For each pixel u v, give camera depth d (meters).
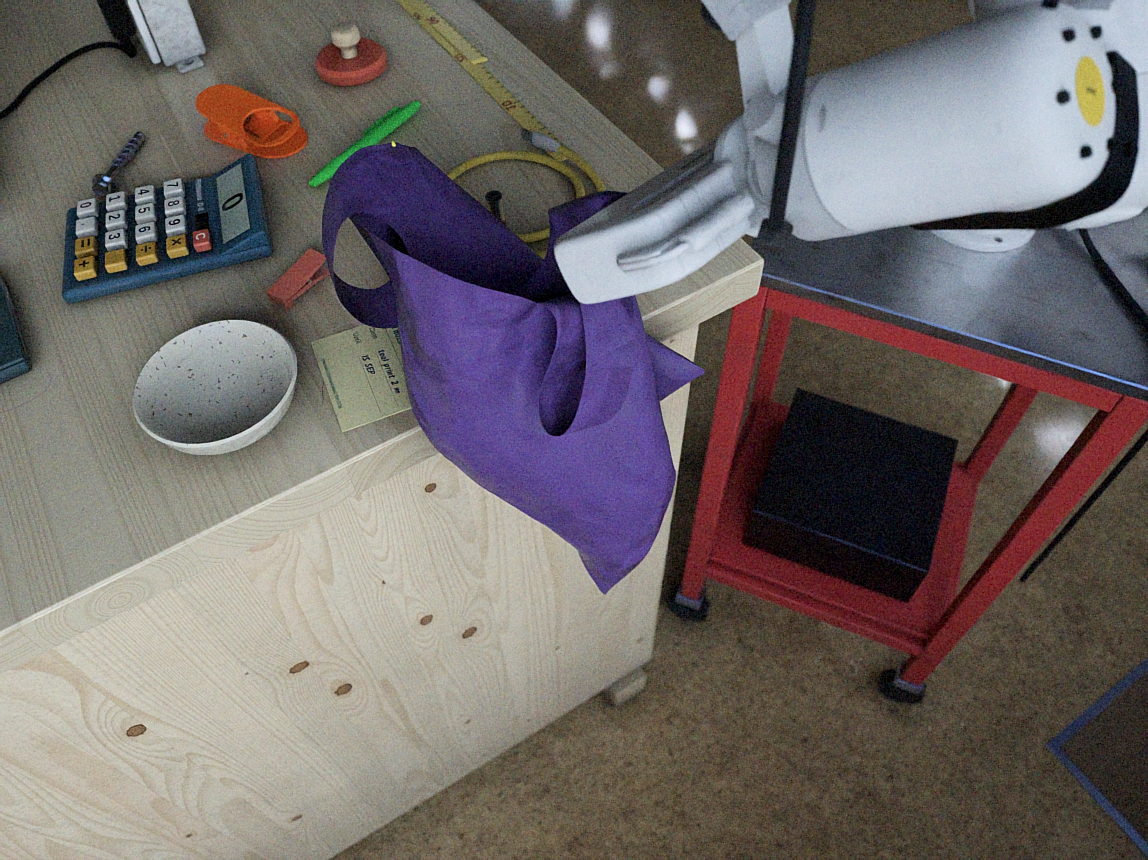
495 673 1.062
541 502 0.624
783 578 1.291
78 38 0.915
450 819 1.302
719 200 0.409
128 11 0.842
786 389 1.782
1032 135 0.304
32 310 0.670
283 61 0.874
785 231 0.403
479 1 2.734
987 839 1.268
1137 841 1.257
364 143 0.771
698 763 1.346
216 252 0.683
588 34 2.604
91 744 0.693
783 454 1.301
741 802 1.310
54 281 0.689
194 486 0.571
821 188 0.377
